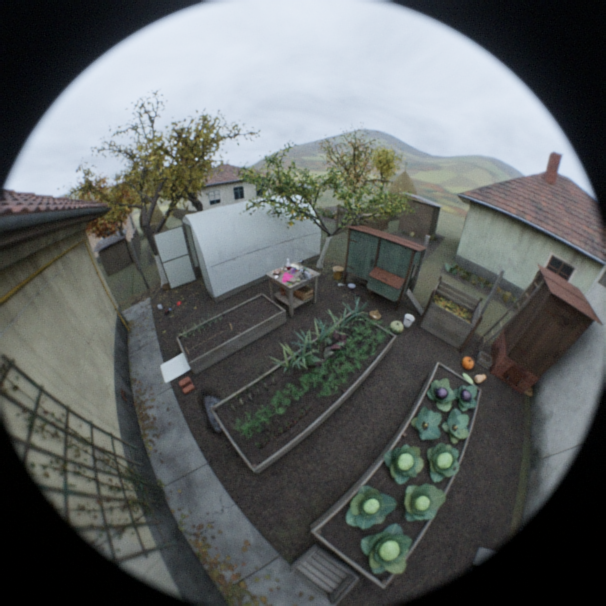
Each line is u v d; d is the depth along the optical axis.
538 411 1.256
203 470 1.598
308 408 2.068
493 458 1.204
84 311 1.737
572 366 0.887
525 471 0.793
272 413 2.118
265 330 3.555
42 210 0.538
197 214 3.959
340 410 2.373
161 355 3.074
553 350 1.220
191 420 2.152
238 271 4.498
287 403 2.079
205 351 2.898
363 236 3.950
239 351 3.263
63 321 1.139
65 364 0.954
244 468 1.703
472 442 1.536
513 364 1.932
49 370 0.693
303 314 4.064
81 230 2.023
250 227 4.335
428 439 1.613
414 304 3.931
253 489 1.489
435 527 0.812
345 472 1.656
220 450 1.862
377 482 1.334
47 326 0.831
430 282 5.200
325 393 2.120
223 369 2.938
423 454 1.478
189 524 0.974
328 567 0.692
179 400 2.384
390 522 0.925
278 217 4.744
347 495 1.313
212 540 0.877
